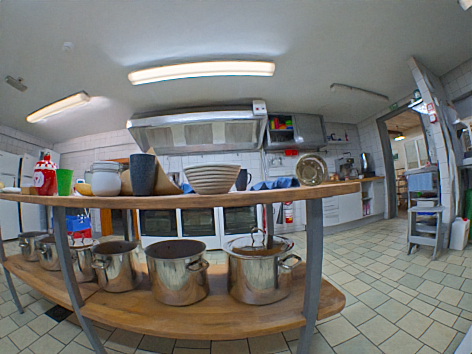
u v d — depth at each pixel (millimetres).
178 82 1836
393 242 1416
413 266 799
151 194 454
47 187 415
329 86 1958
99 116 2263
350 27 935
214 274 809
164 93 2027
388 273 900
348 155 3186
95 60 1135
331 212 2427
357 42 1087
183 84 1892
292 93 2215
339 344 460
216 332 380
